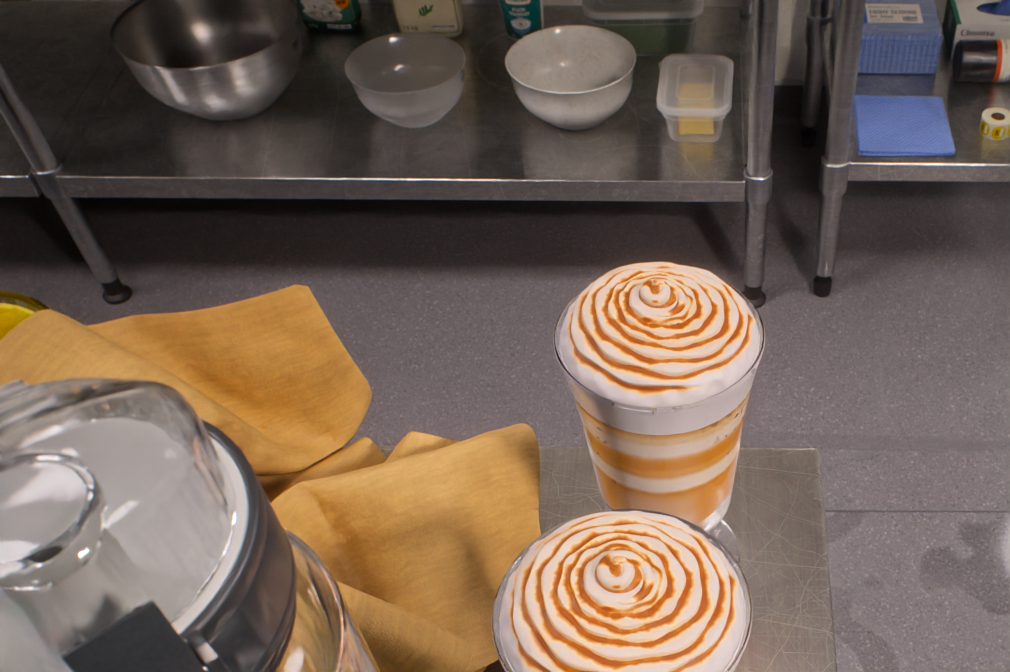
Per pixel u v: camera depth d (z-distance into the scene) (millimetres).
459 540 457
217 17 1911
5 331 426
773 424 1797
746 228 1852
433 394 1831
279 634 194
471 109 1881
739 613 319
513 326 1938
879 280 2028
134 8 1817
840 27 1594
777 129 2334
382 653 421
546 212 2145
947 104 1908
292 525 437
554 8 2103
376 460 522
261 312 454
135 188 1765
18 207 2136
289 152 1796
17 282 1997
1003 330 1946
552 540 322
